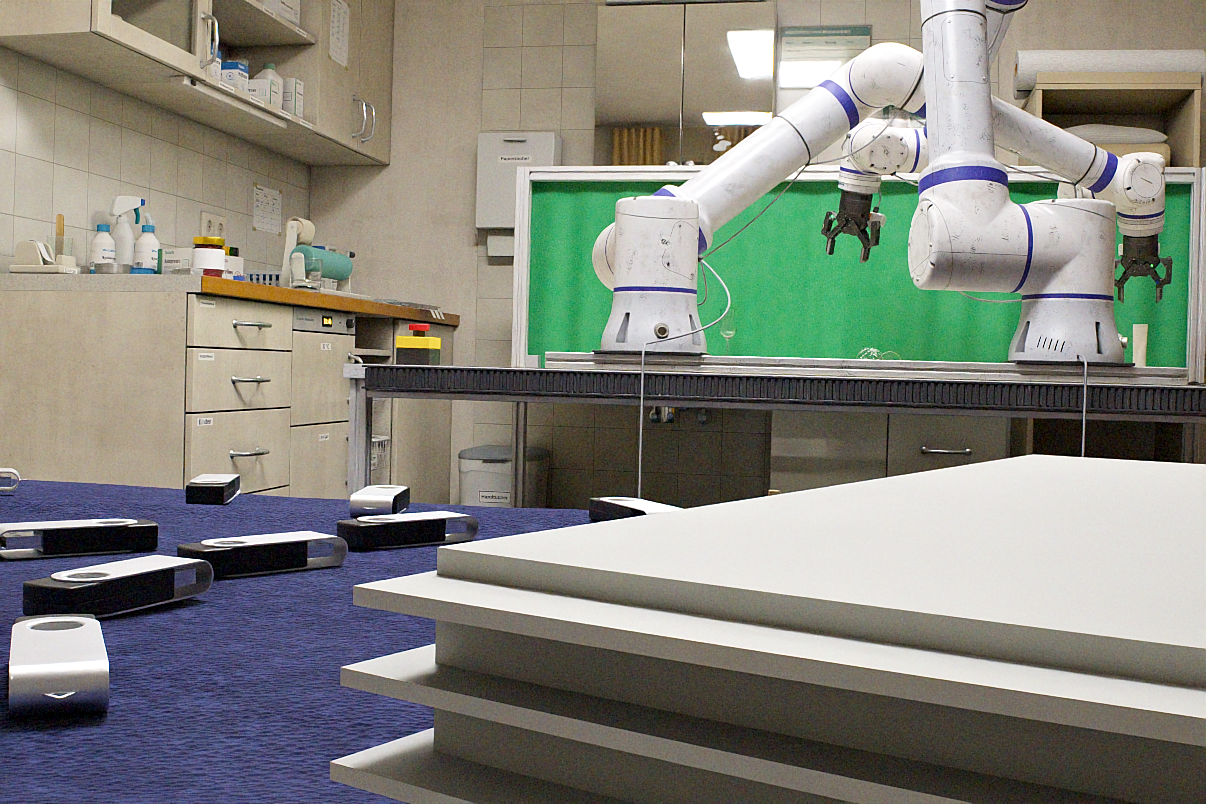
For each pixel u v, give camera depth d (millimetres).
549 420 4426
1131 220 2717
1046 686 56
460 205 4487
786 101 4251
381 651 313
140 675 277
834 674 60
